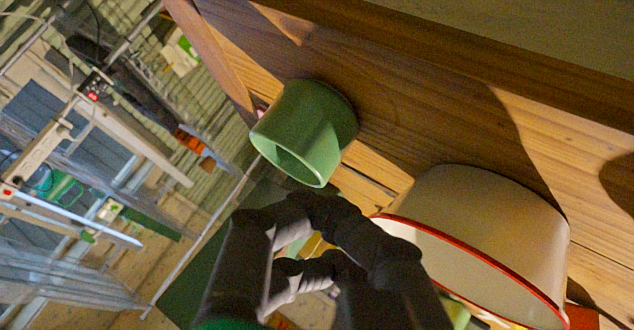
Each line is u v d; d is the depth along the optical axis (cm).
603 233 30.7
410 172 43.0
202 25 42.4
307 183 40.6
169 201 275.5
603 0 30.5
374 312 7.4
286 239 15.8
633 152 22.0
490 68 24.6
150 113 181.0
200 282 55.9
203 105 259.0
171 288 56.2
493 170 32.4
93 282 212.6
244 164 311.1
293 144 33.8
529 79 23.6
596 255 34.3
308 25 30.4
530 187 31.3
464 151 32.6
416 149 37.4
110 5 179.1
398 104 32.4
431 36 26.6
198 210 302.6
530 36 30.7
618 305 40.5
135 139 183.0
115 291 222.2
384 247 15.0
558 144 25.1
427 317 11.6
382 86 31.5
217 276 11.4
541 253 28.9
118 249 243.0
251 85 49.3
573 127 23.1
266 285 12.2
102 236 194.0
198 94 250.3
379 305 7.6
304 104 34.8
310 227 17.5
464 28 32.5
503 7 32.4
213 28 41.4
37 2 155.3
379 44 27.4
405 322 7.3
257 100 52.9
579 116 22.1
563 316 28.0
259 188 63.2
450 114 29.3
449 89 26.9
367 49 28.5
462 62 25.2
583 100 22.3
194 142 203.6
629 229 28.3
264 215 15.3
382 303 7.7
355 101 36.5
